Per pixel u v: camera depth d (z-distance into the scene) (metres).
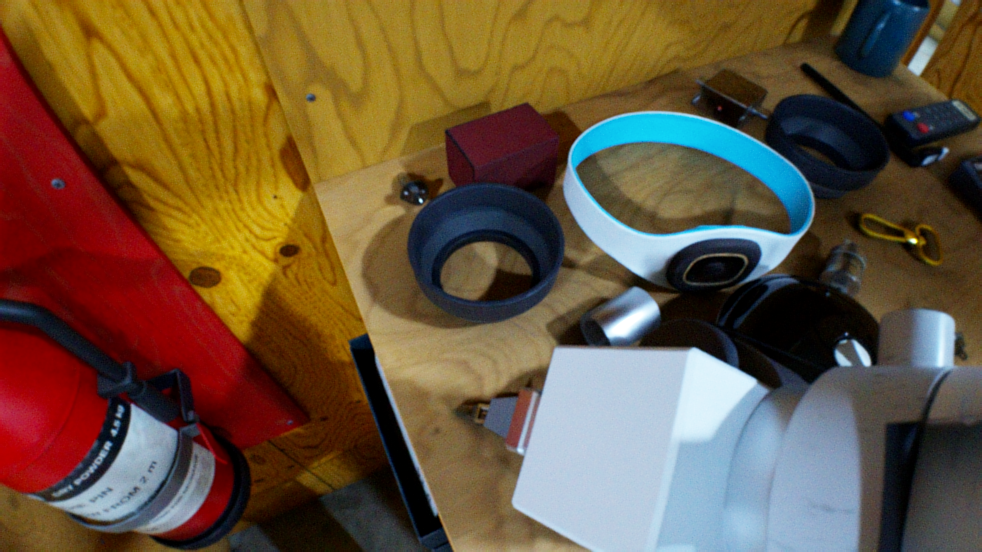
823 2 0.527
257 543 1.047
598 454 0.130
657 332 0.167
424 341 0.328
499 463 0.283
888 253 0.373
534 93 0.448
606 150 0.439
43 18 0.238
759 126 0.462
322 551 1.043
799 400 0.119
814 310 0.266
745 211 0.397
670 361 0.122
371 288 0.352
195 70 0.310
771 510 0.100
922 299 0.347
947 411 0.083
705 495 0.114
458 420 0.297
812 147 0.443
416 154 0.435
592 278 0.358
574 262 0.367
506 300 0.292
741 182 0.417
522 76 0.427
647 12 0.431
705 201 0.403
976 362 0.315
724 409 0.120
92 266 0.368
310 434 0.816
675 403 0.116
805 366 0.249
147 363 0.484
